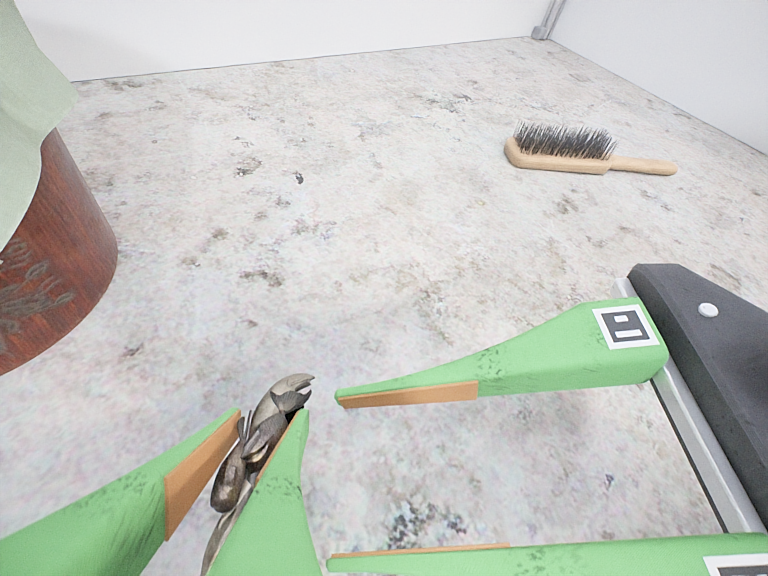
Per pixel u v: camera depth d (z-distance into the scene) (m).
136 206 0.292
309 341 0.245
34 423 0.190
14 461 0.179
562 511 0.207
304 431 0.152
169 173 0.321
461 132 0.452
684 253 0.376
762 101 0.550
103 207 0.286
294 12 0.458
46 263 0.193
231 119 0.387
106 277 0.240
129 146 0.334
